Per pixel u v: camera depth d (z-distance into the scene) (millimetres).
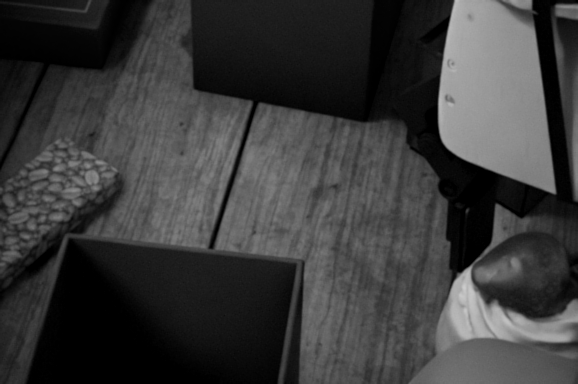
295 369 625
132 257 616
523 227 774
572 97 607
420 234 769
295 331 593
